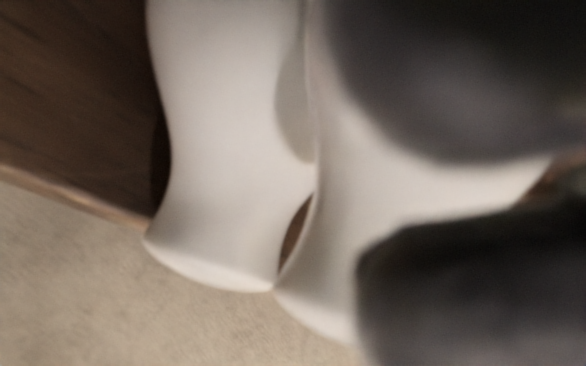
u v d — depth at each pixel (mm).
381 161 73
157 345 164
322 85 75
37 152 112
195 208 109
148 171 126
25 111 111
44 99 113
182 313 169
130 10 122
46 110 113
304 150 113
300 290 77
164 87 107
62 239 141
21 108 111
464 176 75
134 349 158
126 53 121
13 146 110
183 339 170
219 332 179
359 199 75
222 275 113
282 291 79
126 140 122
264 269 120
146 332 161
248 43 98
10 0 111
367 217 75
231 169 109
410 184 74
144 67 124
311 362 211
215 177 109
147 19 105
